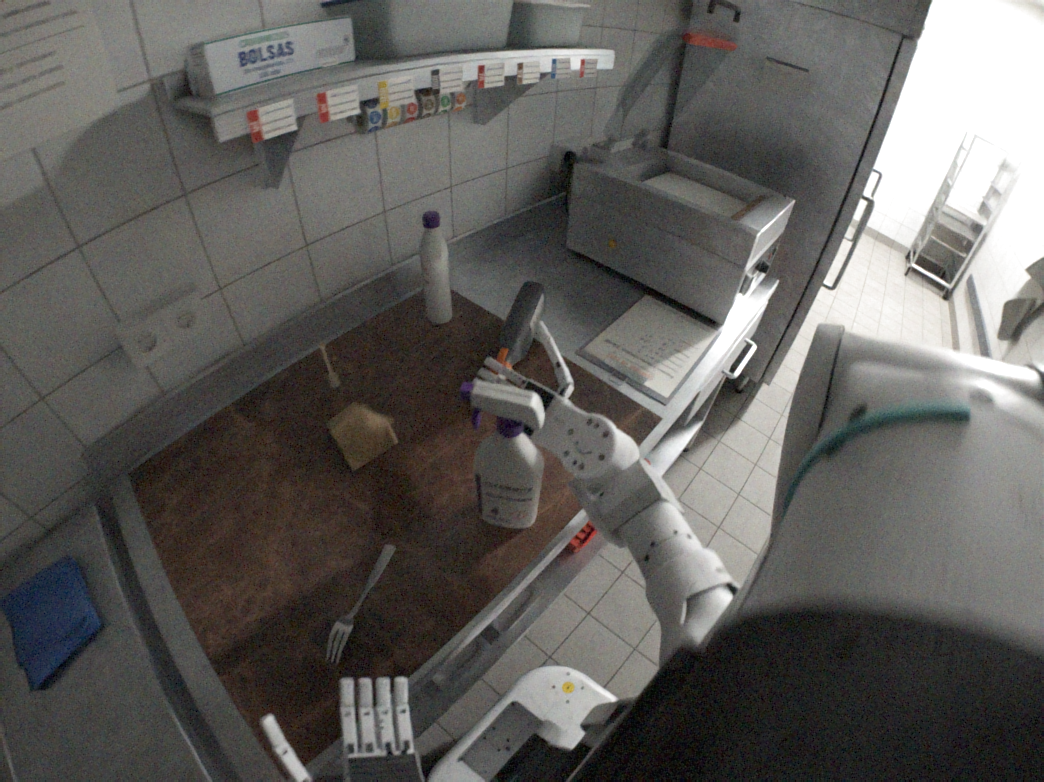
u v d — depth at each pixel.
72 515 0.650
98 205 0.486
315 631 0.551
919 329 2.737
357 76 0.475
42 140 0.370
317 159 0.755
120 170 0.487
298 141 0.703
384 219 0.962
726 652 0.080
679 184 1.179
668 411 0.868
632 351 0.979
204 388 0.778
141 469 0.701
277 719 0.457
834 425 0.127
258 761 0.415
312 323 0.921
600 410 0.861
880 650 0.053
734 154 1.497
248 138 0.628
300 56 0.458
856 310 2.809
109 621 0.499
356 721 0.472
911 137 3.055
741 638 0.080
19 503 0.542
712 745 0.059
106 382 0.626
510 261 1.223
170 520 0.639
